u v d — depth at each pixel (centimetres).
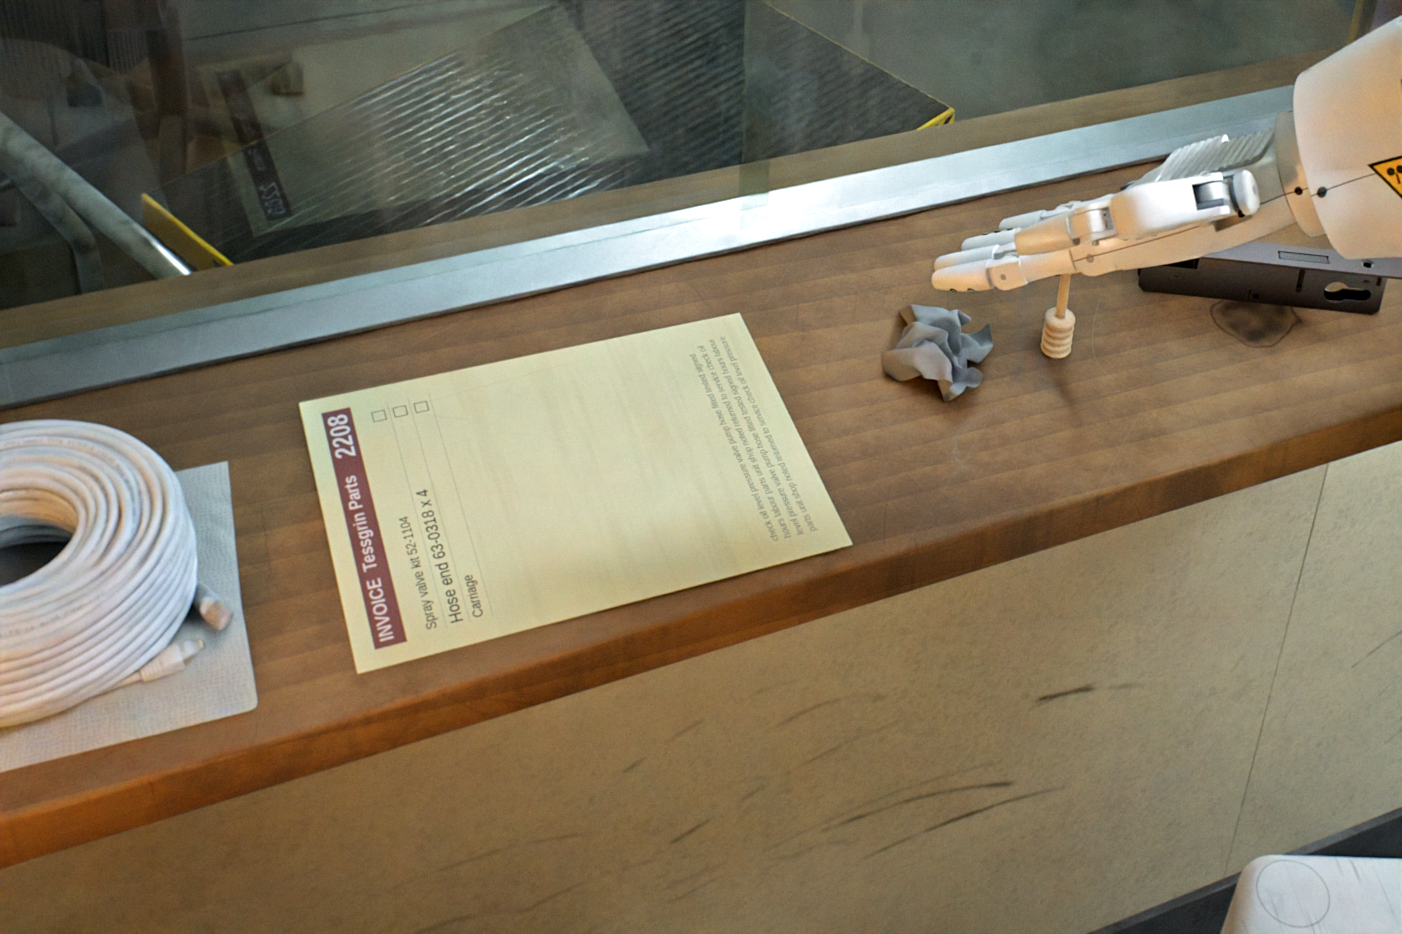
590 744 148.3
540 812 149.7
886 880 175.9
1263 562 176.7
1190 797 192.4
